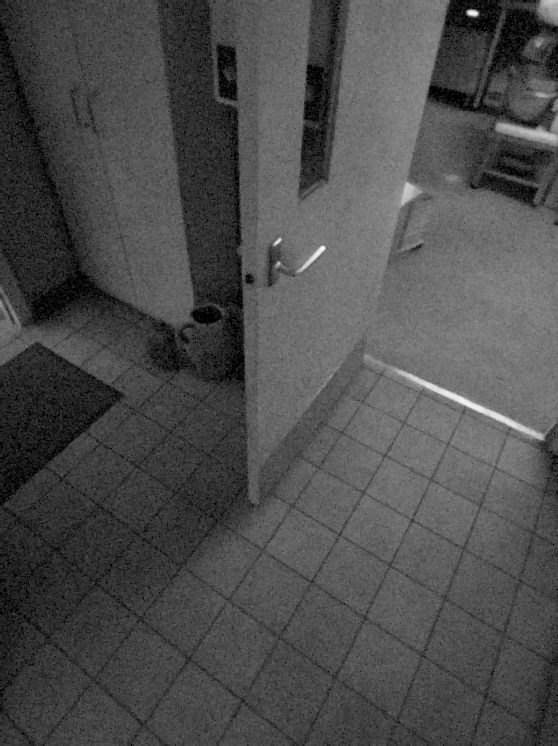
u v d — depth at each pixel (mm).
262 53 697
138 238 2070
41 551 1635
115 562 1620
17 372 2173
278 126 815
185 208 1817
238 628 1494
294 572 1617
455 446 1984
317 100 1294
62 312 2466
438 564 1650
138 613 1514
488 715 1357
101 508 1751
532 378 2258
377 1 919
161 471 1861
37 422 1989
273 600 1554
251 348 1159
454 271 2820
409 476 1881
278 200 924
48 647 1439
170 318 2373
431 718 1350
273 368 1291
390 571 1629
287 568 1625
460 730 1332
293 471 1880
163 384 2161
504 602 1570
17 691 1359
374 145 1227
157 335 2081
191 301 2145
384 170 1375
